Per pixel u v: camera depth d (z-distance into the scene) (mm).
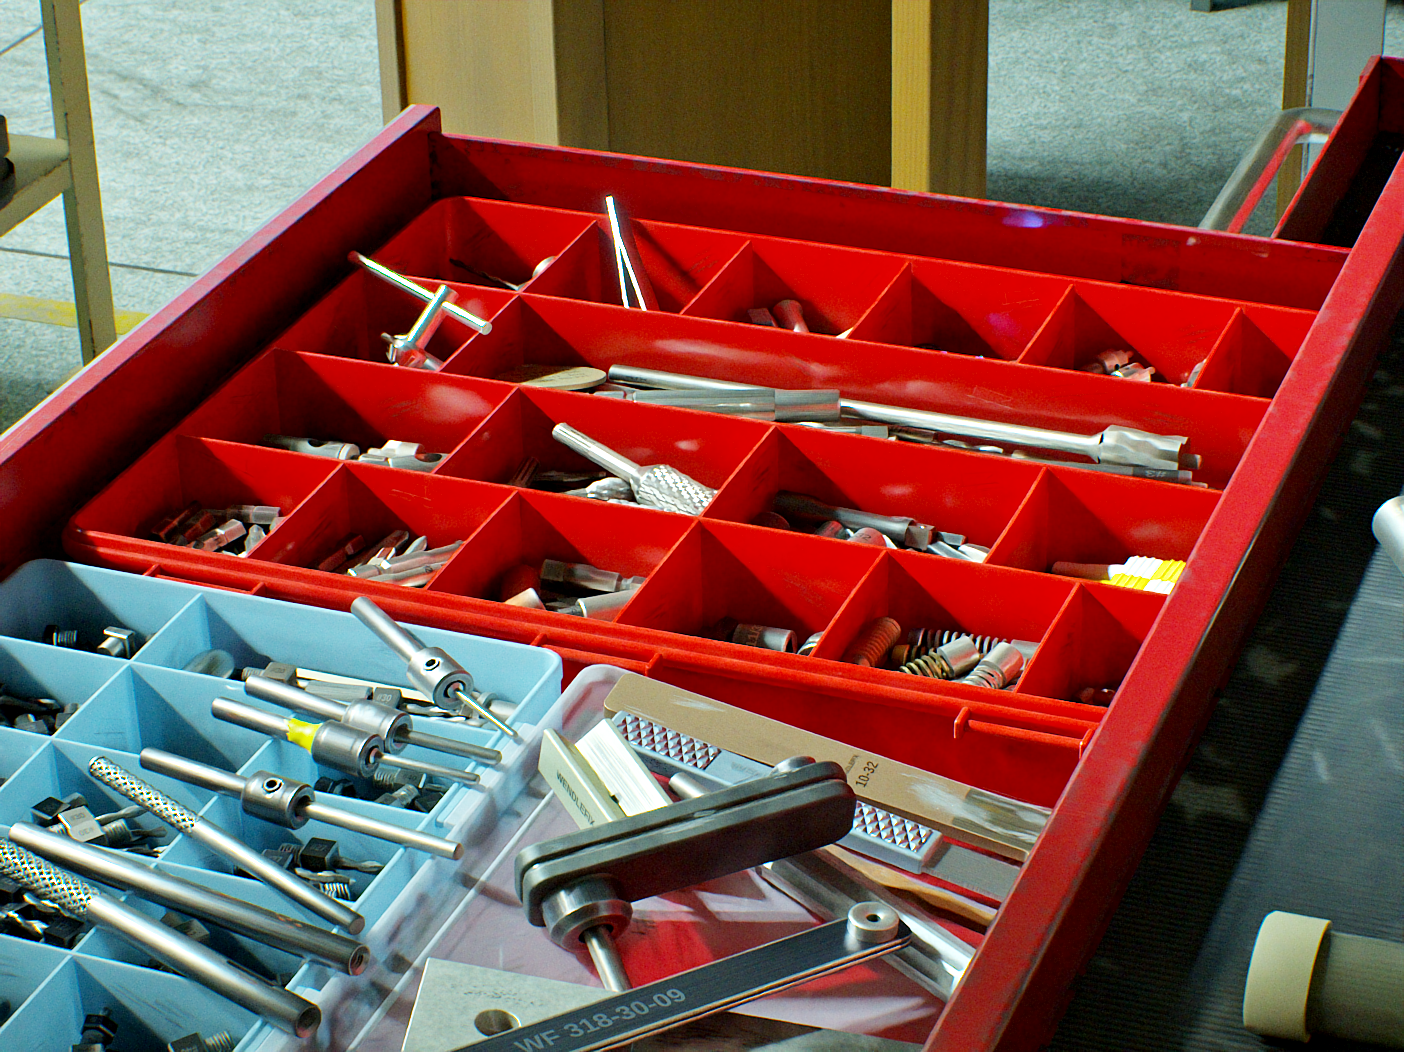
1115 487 986
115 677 900
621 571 985
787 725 884
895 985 830
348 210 1142
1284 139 1552
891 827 853
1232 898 633
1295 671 706
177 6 4012
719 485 1036
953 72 2312
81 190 2975
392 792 893
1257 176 1511
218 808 847
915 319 1133
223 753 908
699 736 879
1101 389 1045
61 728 877
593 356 1108
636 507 974
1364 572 742
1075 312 1110
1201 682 686
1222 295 1109
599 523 980
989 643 943
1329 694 697
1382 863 642
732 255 1147
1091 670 942
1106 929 626
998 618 945
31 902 830
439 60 3129
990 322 1123
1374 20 1770
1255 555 722
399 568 972
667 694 890
